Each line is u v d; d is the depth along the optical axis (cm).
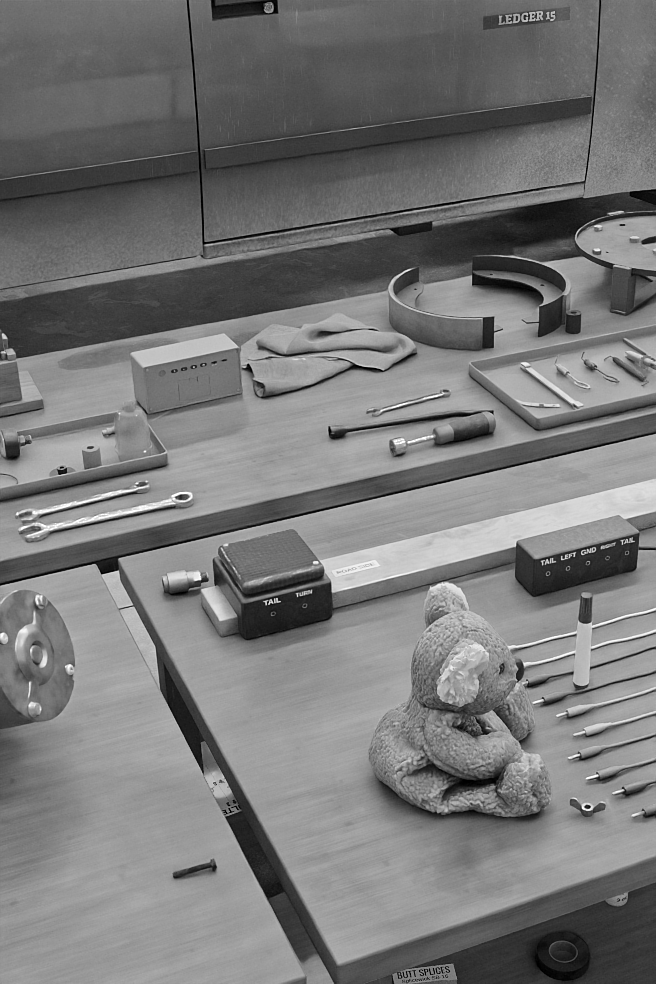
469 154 387.9
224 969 124.8
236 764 149.0
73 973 124.9
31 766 149.8
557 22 378.8
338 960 125.3
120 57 339.3
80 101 340.3
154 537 193.8
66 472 205.2
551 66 384.1
